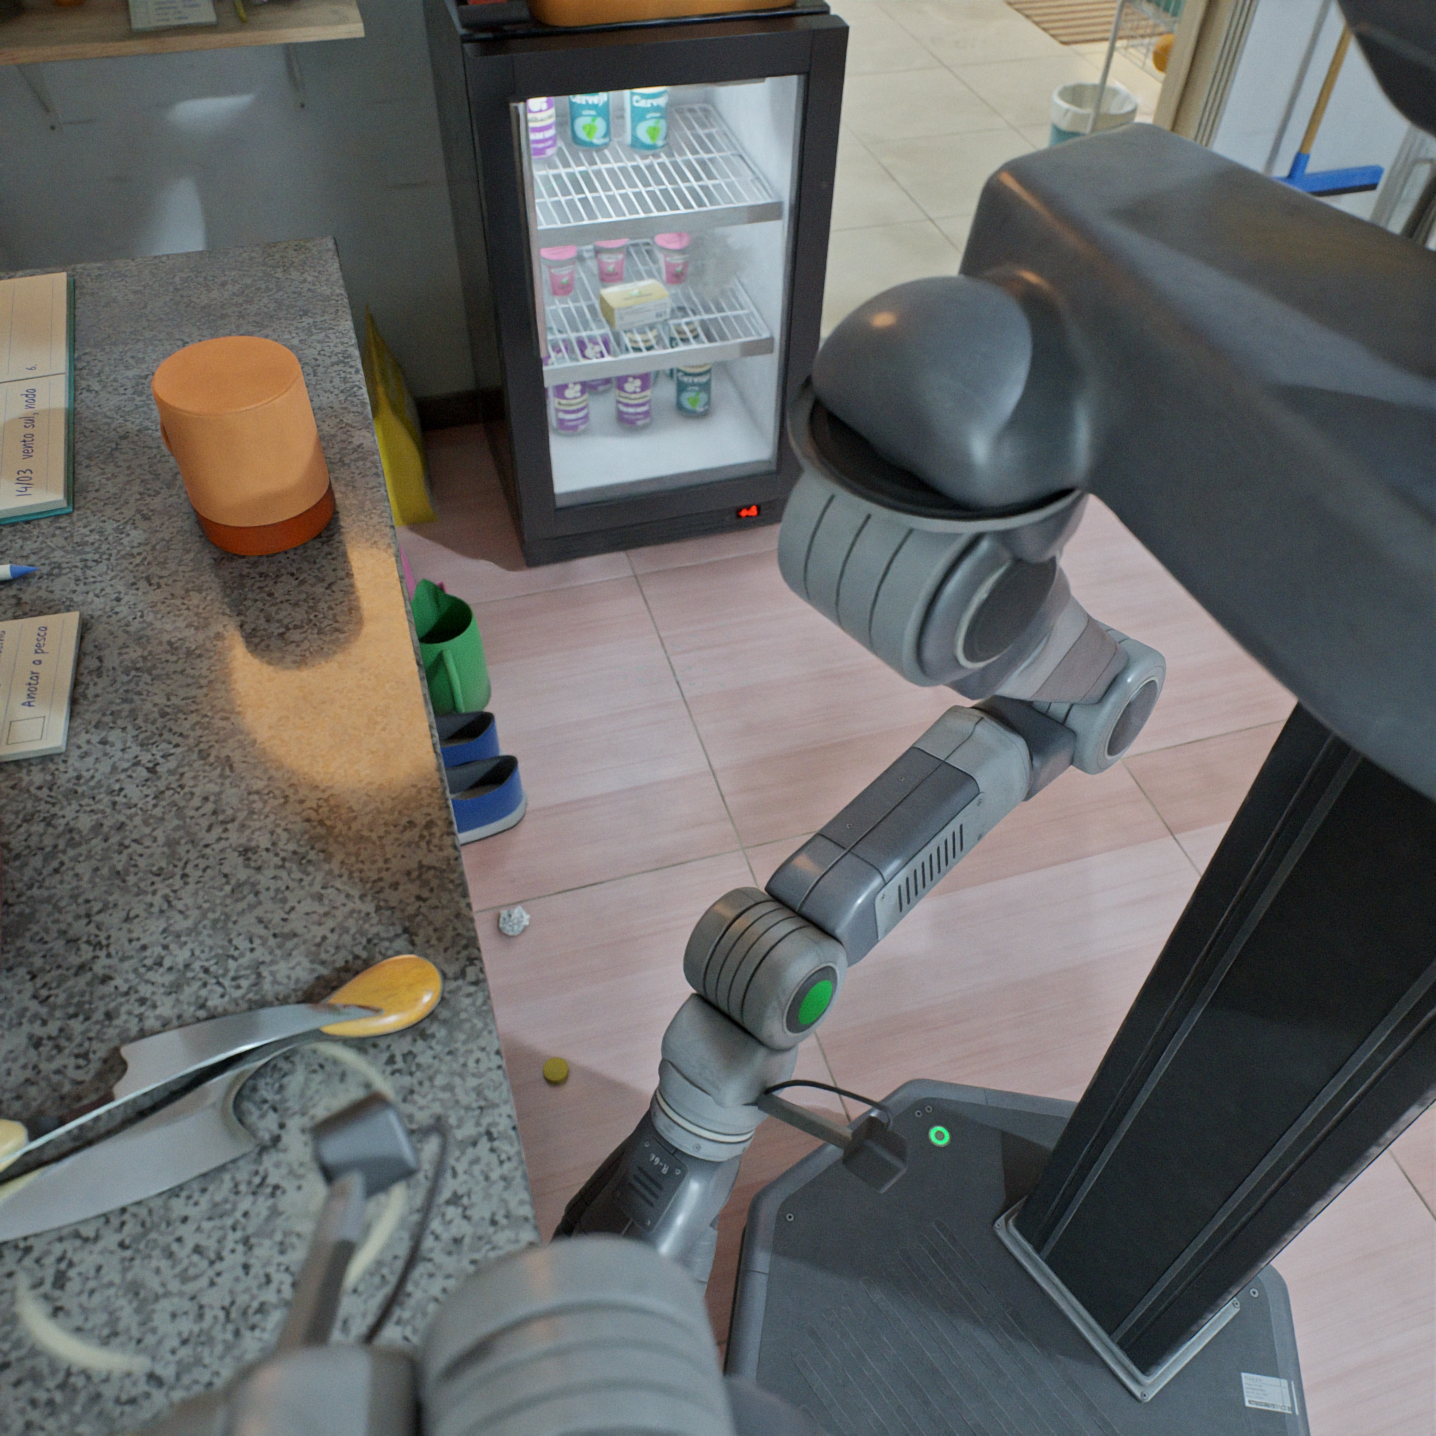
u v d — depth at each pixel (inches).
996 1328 42.26
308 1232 19.02
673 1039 26.01
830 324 105.50
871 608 20.46
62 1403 17.34
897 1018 61.07
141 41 61.83
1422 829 22.66
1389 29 11.45
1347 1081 27.08
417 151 78.70
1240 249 18.05
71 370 34.63
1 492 30.44
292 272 38.83
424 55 74.83
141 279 38.27
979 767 27.86
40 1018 21.31
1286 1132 29.42
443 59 67.12
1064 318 18.47
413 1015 21.00
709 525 83.26
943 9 159.08
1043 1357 41.68
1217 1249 34.11
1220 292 17.17
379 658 27.44
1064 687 27.29
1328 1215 55.08
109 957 22.16
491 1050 21.15
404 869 23.63
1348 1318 52.15
